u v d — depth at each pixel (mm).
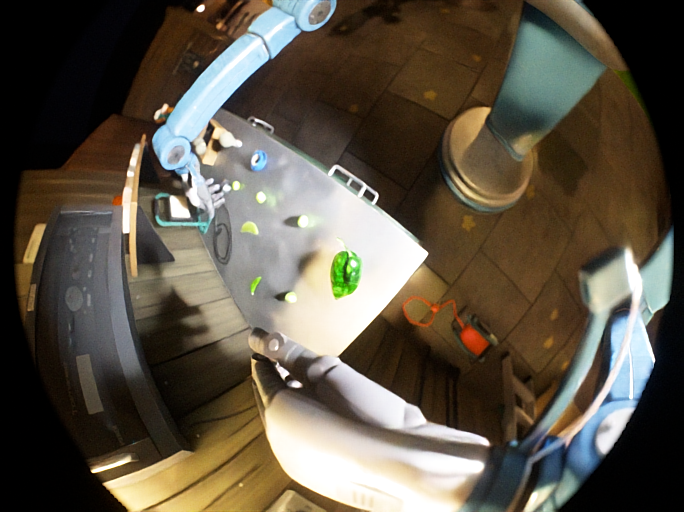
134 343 125
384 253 378
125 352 98
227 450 217
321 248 443
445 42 880
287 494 172
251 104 1915
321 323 454
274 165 507
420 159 1117
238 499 113
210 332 467
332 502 193
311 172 449
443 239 1084
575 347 518
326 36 1382
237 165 600
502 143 642
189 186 369
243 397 372
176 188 880
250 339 148
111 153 634
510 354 841
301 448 65
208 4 2025
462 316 1029
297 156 468
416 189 1144
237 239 601
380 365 808
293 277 487
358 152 1309
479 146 717
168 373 271
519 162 619
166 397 219
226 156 643
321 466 57
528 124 395
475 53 785
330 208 429
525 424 398
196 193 402
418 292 1165
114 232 177
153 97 1388
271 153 513
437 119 1034
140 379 94
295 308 490
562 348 598
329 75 1386
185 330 405
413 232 1169
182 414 218
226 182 586
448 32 839
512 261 871
